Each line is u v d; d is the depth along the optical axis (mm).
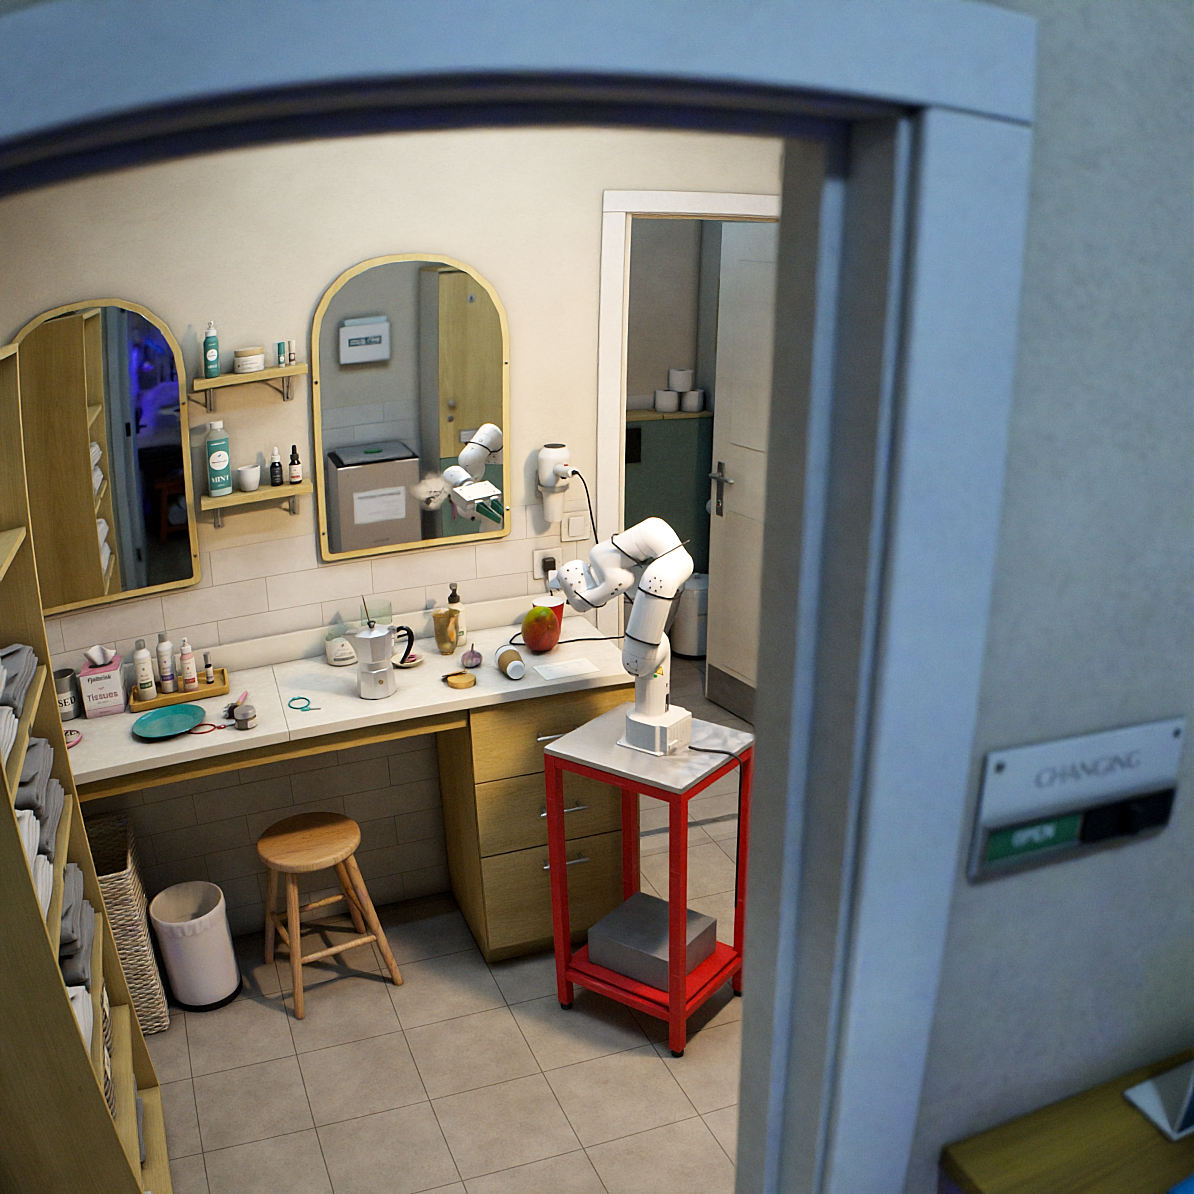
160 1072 2771
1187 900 857
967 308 521
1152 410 620
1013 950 783
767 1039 795
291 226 2453
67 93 290
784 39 412
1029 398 579
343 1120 2700
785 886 726
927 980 734
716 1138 2749
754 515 4404
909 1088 779
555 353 2970
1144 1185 819
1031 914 774
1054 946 802
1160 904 841
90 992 2074
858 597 602
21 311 2191
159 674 2778
